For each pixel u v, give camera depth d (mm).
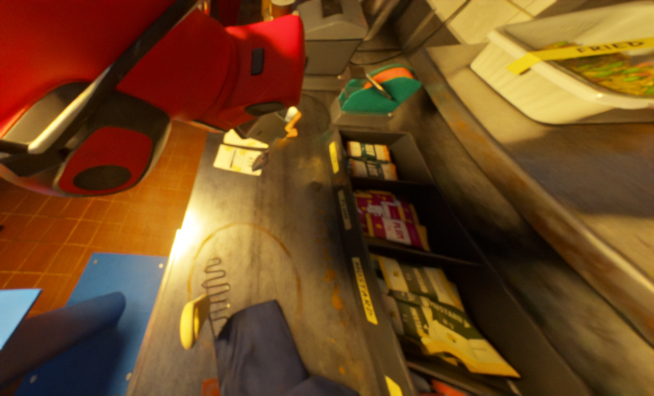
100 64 92
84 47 85
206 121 160
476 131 352
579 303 357
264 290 349
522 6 494
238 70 142
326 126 559
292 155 507
